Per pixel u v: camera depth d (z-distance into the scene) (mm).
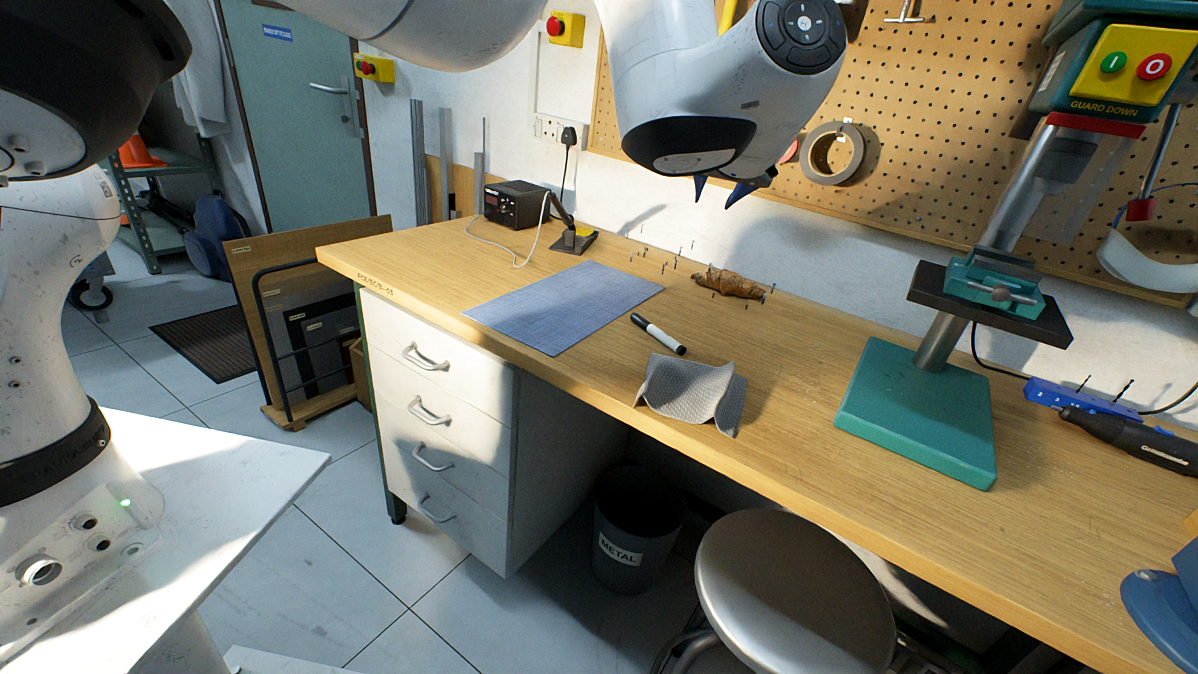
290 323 1639
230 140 2355
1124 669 460
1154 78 452
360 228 1745
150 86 185
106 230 399
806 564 806
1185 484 710
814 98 372
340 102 1803
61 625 430
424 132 1623
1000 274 588
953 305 595
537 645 1212
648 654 1231
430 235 1133
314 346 1636
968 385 812
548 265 1079
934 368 827
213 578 483
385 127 1718
